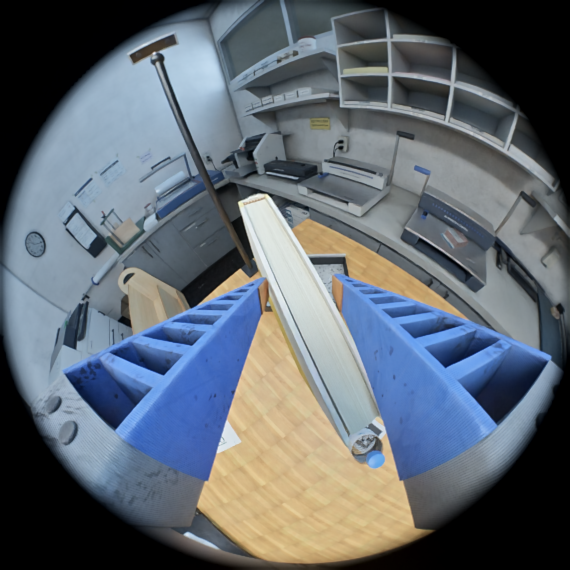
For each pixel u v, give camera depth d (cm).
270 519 11.6
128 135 66.7
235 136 146.3
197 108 94.0
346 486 16.5
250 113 80.8
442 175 51.8
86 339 68.9
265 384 35.0
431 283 48.1
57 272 63.7
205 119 109.2
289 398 32.4
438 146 42.5
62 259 66.4
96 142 45.3
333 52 23.8
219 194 186.3
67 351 42.7
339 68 28.6
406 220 60.2
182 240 136.1
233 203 209.7
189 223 131.7
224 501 14.9
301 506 14.2
